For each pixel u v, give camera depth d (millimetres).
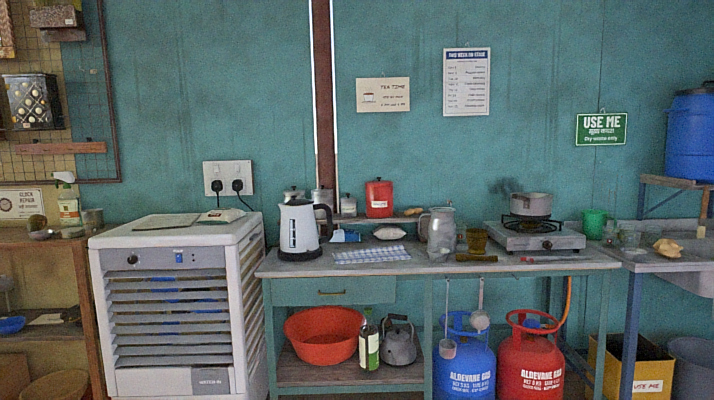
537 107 1846
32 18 1692
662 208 1923
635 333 1464
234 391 1479
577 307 1998
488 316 1431
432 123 1854
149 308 1437
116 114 1840
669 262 1419
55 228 1847
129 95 1827
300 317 1810
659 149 1879
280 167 1882
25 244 1592
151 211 1910
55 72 1809
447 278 1412
